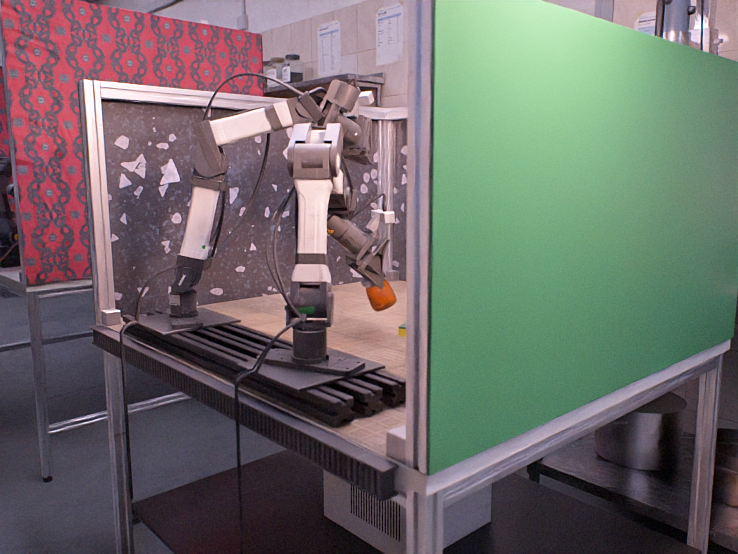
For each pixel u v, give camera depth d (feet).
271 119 4.813
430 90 2.516
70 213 7.846
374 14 11.521
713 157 4.420
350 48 12.086
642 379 4.111
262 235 6.761
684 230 4.237
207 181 4.827
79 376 12.358
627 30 3.442
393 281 7.789
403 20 11.021
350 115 5.159
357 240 4.878
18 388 11.677
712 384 5.109
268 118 4.824
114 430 5.770
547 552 5.279
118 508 5.883
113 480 5.900
